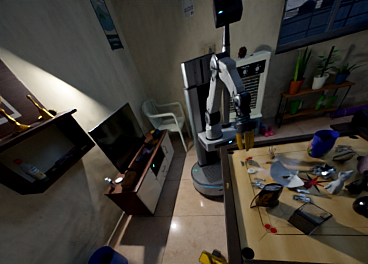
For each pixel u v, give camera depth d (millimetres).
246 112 659
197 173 1506
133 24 1671
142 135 1675
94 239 1194
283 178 682
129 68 1834
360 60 1695
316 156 708
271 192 515
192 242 1245
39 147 863
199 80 996
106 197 1345
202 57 912
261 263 447
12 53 770
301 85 1797
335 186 545
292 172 684
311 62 1755
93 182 1216
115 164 1213
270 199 543
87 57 1229
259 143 894
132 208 1422
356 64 1725
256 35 1632
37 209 836
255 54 1597
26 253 779
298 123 2158
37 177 751
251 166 792
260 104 1853
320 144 657
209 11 1535
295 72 1739
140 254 1281
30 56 845
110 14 1543
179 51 1809
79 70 1149
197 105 1106
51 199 908
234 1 705
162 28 1671
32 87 846
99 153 1295
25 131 674
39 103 866
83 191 1123
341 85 1717
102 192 1303
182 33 1684
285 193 622
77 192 1075
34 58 864
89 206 1167
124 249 1355
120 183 1308
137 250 1316
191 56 1834
